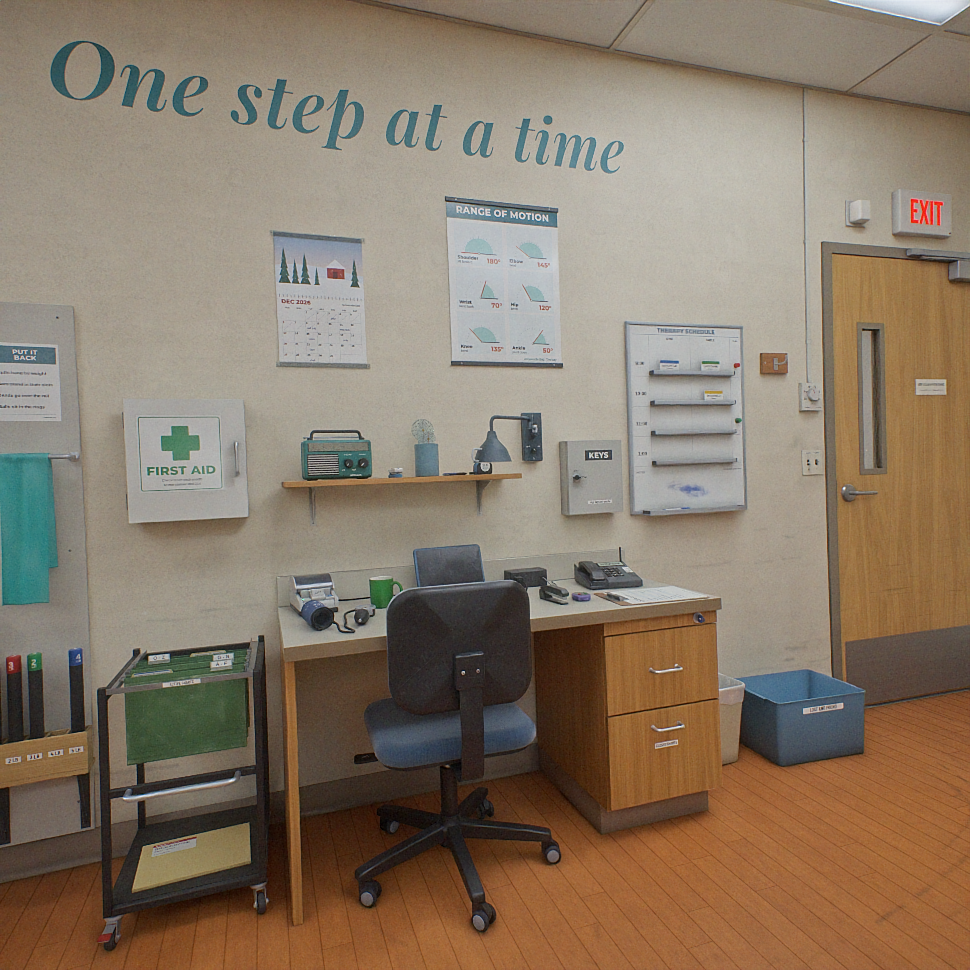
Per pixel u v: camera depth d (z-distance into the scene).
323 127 2.337
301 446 2.221
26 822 2.048
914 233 3.198
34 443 2.044
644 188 2.761
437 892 1.878
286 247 2.294
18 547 1.964
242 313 2.252
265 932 1.749
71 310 2.074
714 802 2.320
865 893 1.828
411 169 2.440
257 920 1.797
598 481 2.613
